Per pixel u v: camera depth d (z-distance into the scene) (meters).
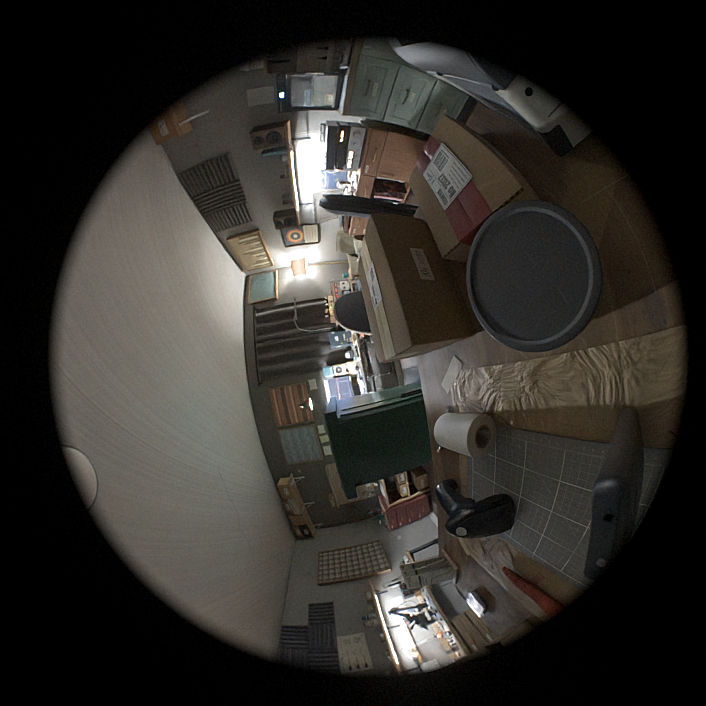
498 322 0.092
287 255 2.215
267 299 2.278
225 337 1.657
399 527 1.819
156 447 0.458
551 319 0.055
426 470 2.145
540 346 0.063
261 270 2.336
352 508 2.093
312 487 2.068
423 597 0.566
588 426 0.061
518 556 0.079
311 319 2.390
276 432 2.102
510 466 0.144
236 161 0.598
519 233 0.057
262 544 0.957
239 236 1.444
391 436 0.885
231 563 0.460
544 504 0.082
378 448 0.859
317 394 2.316
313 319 2.399
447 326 0.198
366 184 1.021
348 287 2.055
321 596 0.672
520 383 0.140
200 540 0.387
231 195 0.900
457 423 0.192
